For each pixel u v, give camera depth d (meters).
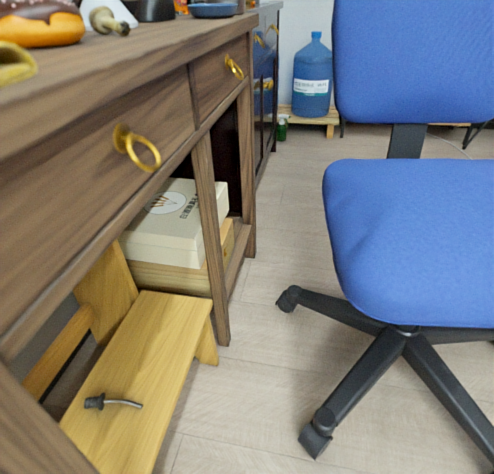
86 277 0.732
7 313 0.207
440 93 0.665
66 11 0.315
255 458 0.690
